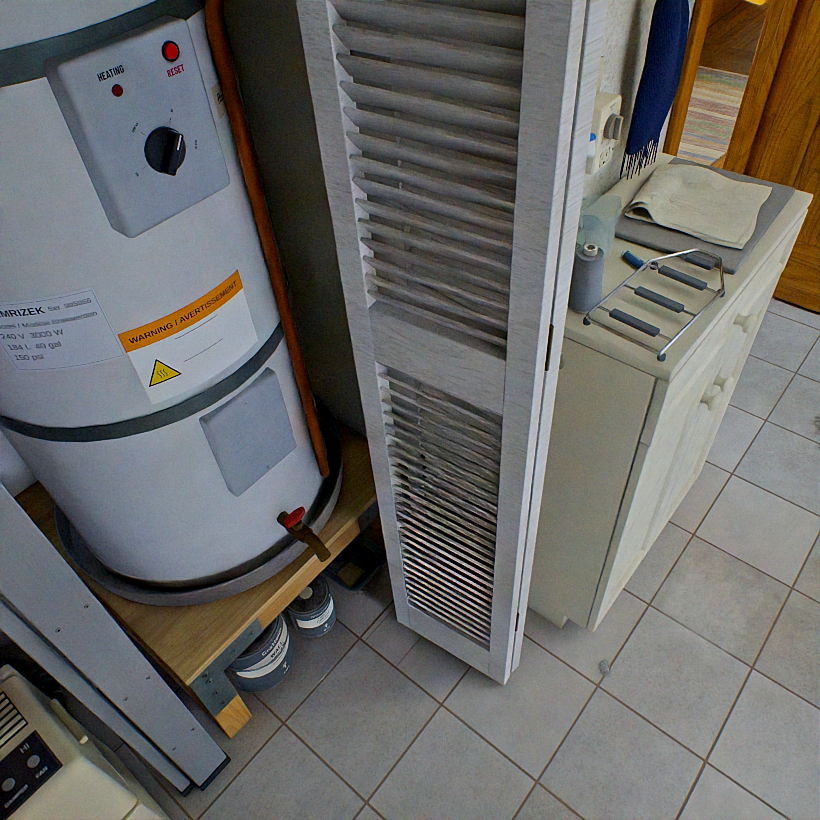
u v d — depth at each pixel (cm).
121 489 113.6
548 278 73.4
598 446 115.1
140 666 109.5
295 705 155.8
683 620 164.1
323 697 156.7
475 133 75.2
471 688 156.1
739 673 154.8
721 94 356.2
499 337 89.8
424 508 122.6
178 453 110.7
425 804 140.6
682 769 142.2
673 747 145.1
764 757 142.8
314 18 67.9
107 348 92.8
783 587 168.3
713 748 144.7
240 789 144.6
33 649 92.8
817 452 195.8
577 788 140.9
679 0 105.9
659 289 108.0
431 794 141.8
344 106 73.8
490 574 126.2
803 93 198.7
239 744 150.8
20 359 92.1
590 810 138.1
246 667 148.1
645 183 125.9
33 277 83.0
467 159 77.8
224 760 146.3
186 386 103.1
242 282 102.8
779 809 136.3
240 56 111.3
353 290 92.5
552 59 57.2
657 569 173.6
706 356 115.0
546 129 61.6
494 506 108.6
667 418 107.7
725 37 409.9
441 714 152.6
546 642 162.4
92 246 82.9
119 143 75.0
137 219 80.7
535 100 60.4
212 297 98.2
